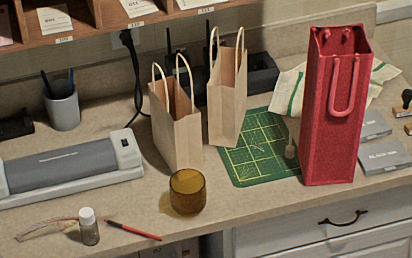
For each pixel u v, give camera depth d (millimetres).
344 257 2167
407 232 2166
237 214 1913
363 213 2052
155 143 2075
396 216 2111
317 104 1796
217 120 2015
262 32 2219
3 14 1866
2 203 1938
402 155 1991
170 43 2078
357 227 2098
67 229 1907
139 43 2159
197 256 2168
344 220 2066
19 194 1948
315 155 1897
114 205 1951
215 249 2149
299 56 2292
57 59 2128
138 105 2187
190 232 1898
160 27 2149
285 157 2026
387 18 2312
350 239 2122
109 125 2140
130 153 1965
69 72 2075
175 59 2103
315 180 1949
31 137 2123
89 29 1813
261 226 1998
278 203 1930
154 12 1844
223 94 1960
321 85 1762
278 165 2009
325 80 1757
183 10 1844
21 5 1726
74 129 2136
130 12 1843
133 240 1876
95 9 1778
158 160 2045
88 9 1864
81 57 2143
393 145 2015
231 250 2060
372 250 2179
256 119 2124
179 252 2140
